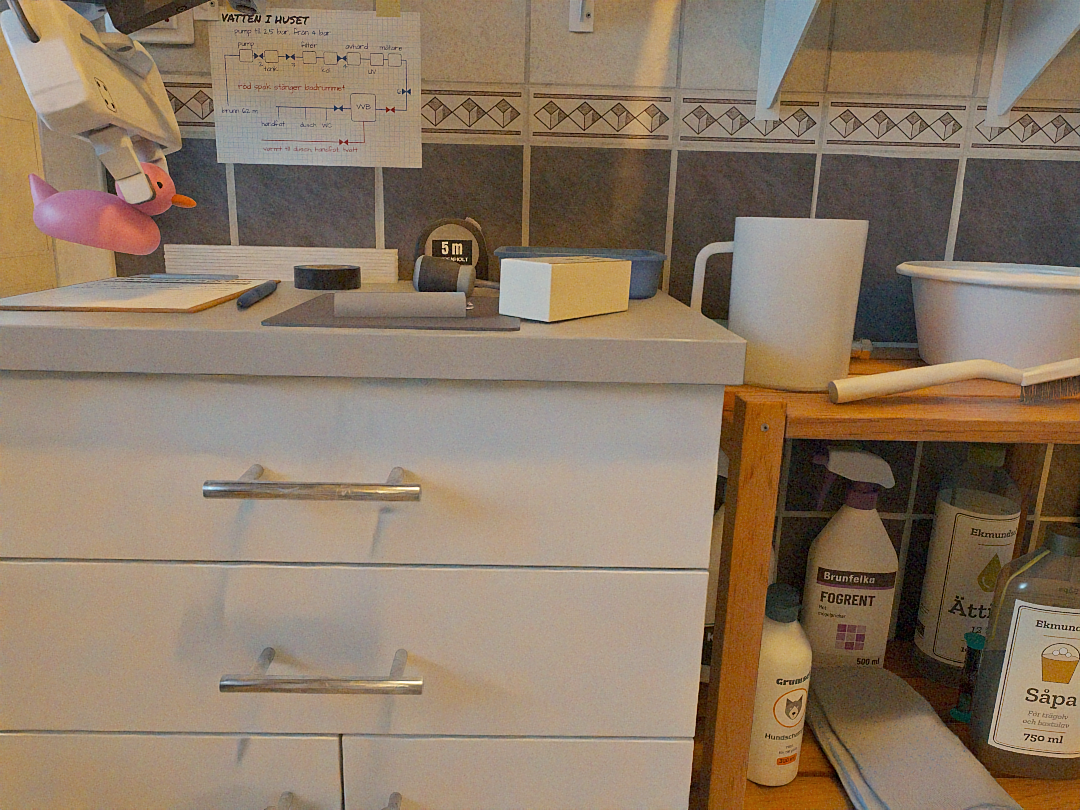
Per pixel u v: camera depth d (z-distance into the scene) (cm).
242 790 58.5
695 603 55.3
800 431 54.7
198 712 56.8
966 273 64.9
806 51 77.4
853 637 82.3
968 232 82.1
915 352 81.2
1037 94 78.8
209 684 56.2
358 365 48.7
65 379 50.6
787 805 66.5
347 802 58.9
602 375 49.1
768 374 68.1
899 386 57.5
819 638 83.0
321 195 80.0
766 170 80.1
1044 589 71.5
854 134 79.5
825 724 74.6
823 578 81.4
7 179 262.0
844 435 54.9
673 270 82.5
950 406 58.1
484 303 62.1
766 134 79.3
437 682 56.5
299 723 57.2
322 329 48.8
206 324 49.6
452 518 53.4
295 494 48.1
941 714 79.2
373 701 56.8
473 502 53.2
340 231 80.9
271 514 53.1
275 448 52.0
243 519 53.2
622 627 55.7
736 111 78.7
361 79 77.2
